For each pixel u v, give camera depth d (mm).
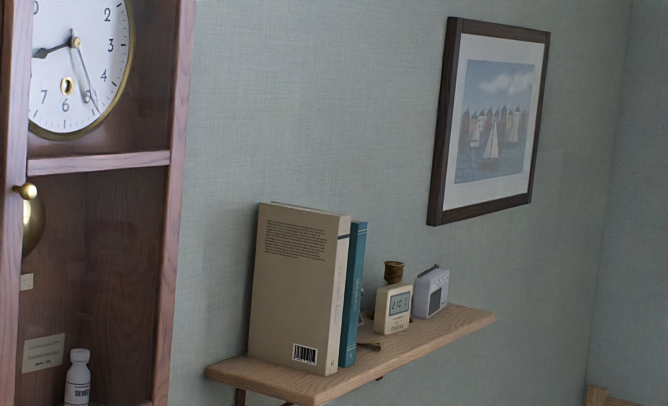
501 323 2452
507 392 2559
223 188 1430
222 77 1392
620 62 2986
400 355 1581
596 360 3138
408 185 1922
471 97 2067
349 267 1480
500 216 2346
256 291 1492
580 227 2883
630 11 2999
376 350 1584
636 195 3046
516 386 2610
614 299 3099
